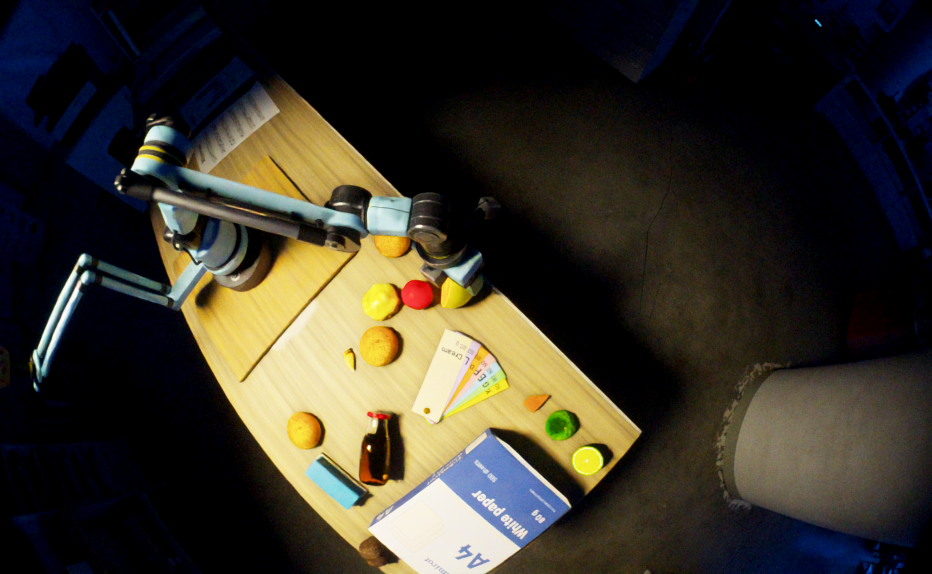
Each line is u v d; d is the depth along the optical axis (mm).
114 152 514
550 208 1686
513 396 589
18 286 1299
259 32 2158
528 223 1658
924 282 637
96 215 1619
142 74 745
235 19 1880
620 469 1330
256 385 570
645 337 1515
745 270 1636
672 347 1502
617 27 1688
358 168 709
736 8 2604
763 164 1899
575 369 607
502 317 629
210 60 853
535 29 2127
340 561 1142
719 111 2014
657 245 1653
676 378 1457
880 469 304
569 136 1823
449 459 552
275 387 573
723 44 2387
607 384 1450
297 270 628
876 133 1603
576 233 1653
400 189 1691
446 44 2033
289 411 561
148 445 1194
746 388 1433
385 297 594
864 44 2099
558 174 1745
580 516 1260
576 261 1612
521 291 1564
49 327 211
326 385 581
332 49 2025
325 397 574
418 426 568
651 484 1299
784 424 972
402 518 464
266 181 684
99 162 1000
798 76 2274
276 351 593
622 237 1657
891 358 524
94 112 805
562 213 1681
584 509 1271
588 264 1610
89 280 272
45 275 1411
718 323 1541
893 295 1025
